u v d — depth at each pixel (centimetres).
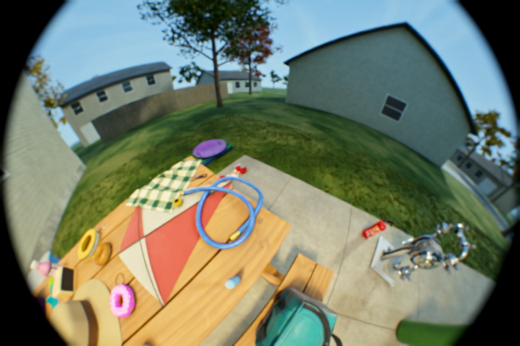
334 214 110.4
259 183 145.8
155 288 15.1
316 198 128.2
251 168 167.9
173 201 36.7
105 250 14.6
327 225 101.2
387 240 75.2
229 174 154.2
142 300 11.0
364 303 38.2
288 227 34.6
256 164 175.4
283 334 13.0
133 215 30.6
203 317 13.2
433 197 102.4
